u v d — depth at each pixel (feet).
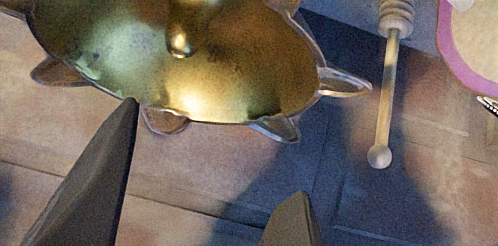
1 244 0.954
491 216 1.282
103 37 0.774
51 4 0.675
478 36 0.797
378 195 1.210
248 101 0.813
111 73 0.804
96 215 0.340
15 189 0.990
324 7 1.196
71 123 1.058
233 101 0.824
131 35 0.792
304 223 0.496
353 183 1.201
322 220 1.159
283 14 0.568
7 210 0.975
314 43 0.599
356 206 1.184
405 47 1.371
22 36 1.085
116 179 0.369
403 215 1.212
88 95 1.086
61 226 0.319
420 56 1.376
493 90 0.737
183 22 0.681
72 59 0.760
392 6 1.073
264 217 1.122
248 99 0.813
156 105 0.837
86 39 0.760
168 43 0.683
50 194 1.005
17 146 1.023
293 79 0.746
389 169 1.240
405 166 1.256
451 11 0.856
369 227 1.177
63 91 1.074
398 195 1.225
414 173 1.257
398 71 1.340
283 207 0.528
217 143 1.135
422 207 1.234
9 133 1.018
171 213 1.059
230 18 0.743
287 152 1.177
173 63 0.825
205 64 0.823
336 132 1.241
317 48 0.606
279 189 1.143
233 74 0.816
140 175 1.070
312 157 1.191
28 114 1.039
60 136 1.044
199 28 0.688
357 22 1.222
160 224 1.046
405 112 1.306
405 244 1.197
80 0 0.710
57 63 0.761
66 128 1.052
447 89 1.368
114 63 0.801
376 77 1.314
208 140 1.131
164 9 0.753
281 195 1.140
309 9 1.216
